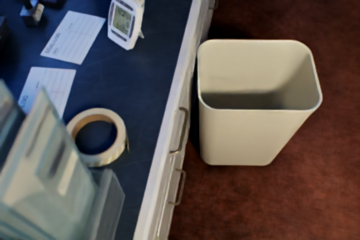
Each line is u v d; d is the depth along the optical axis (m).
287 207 1.380
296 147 1.518
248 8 1.972
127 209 0.510
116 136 0.573
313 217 1.360
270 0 2.009
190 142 1.526
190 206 1.378
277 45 1.187
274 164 1.475
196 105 1.627
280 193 1.409
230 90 1.405
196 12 0.728
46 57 0.659
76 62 0.650
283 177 1.445
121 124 0.563
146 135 0.574
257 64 1.270
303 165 1.474
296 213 1.368
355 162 1.484
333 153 1.505
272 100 1.445
